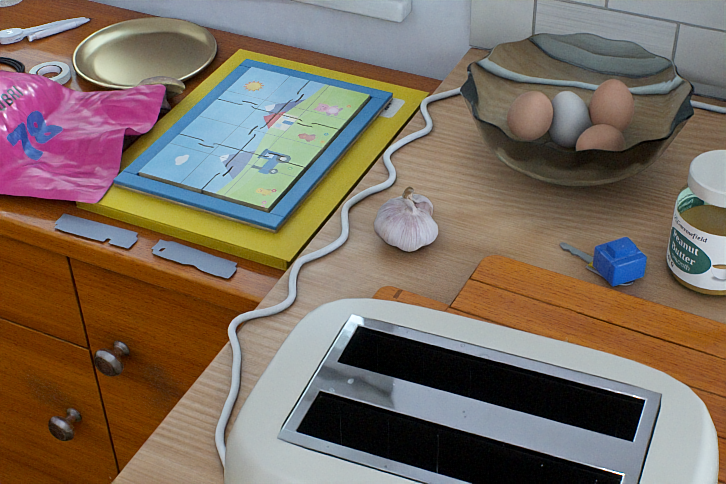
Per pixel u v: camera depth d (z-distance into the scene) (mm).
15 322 1293
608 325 931
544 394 660
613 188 1104
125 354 1221
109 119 1268
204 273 1084
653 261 1019
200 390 912
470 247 1041
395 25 1354
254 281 1073
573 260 1023
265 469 606
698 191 934
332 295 995
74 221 1147
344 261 1030
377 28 1368
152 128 1252
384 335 682
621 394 638
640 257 983
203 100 1277
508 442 612
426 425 628
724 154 958
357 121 1236
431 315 691
